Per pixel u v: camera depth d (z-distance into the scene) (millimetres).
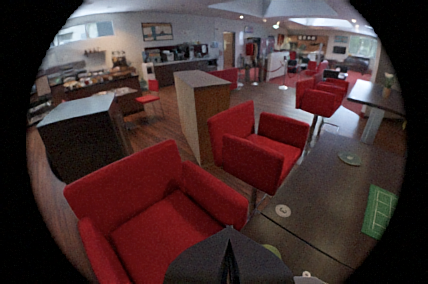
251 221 415
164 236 583
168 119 3680
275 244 360
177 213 669
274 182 780
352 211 414
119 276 364
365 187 483
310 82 1986
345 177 531
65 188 484
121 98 3706
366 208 413
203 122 1904
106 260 368
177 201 722
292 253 338
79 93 3047
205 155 2139
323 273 292
